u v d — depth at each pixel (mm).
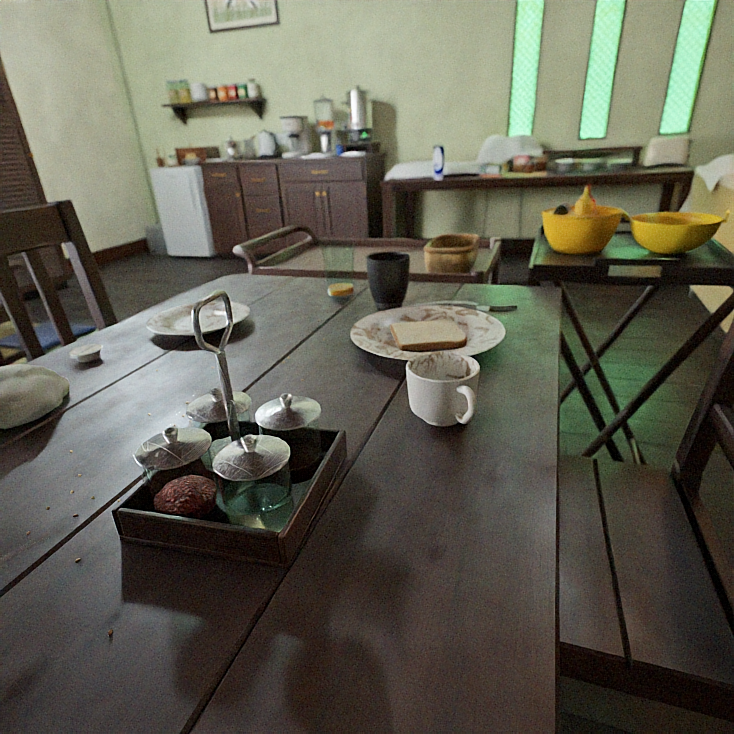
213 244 4873
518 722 291
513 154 3920
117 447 574
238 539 397
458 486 479
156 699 314
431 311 882
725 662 618
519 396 631
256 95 4597
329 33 4300
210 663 332
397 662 325
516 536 418
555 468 497
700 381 2192
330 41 4322
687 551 771
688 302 3107
